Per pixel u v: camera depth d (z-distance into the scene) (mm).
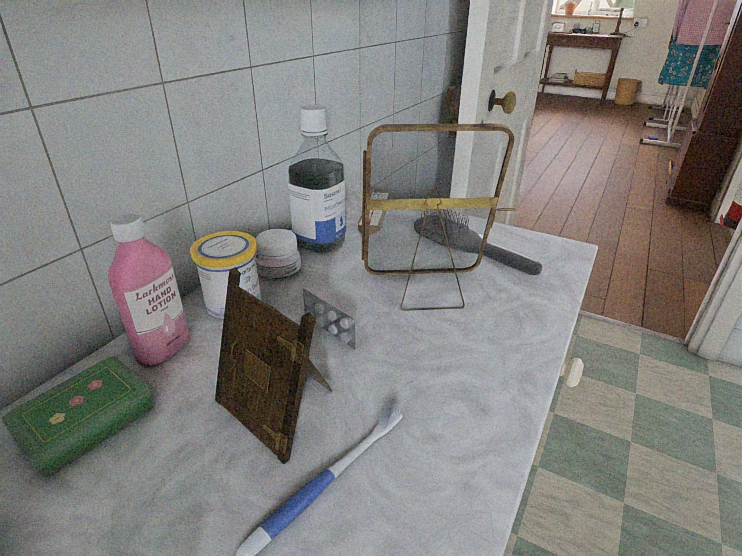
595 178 3358
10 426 403
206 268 544
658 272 2229
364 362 517
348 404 464
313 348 536
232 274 419
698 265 2290
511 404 465
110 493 378
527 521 1172
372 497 378
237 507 370
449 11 1185
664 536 1136
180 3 528
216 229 677
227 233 594
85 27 447
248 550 332
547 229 2626
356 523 359
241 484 387
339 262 706
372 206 581
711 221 2740
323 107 642
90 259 518
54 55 430
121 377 457
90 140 482
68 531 350
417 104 1167
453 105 966
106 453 411
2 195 424
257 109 684
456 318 587
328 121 850
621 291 2085
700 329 1673
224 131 640
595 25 5534
